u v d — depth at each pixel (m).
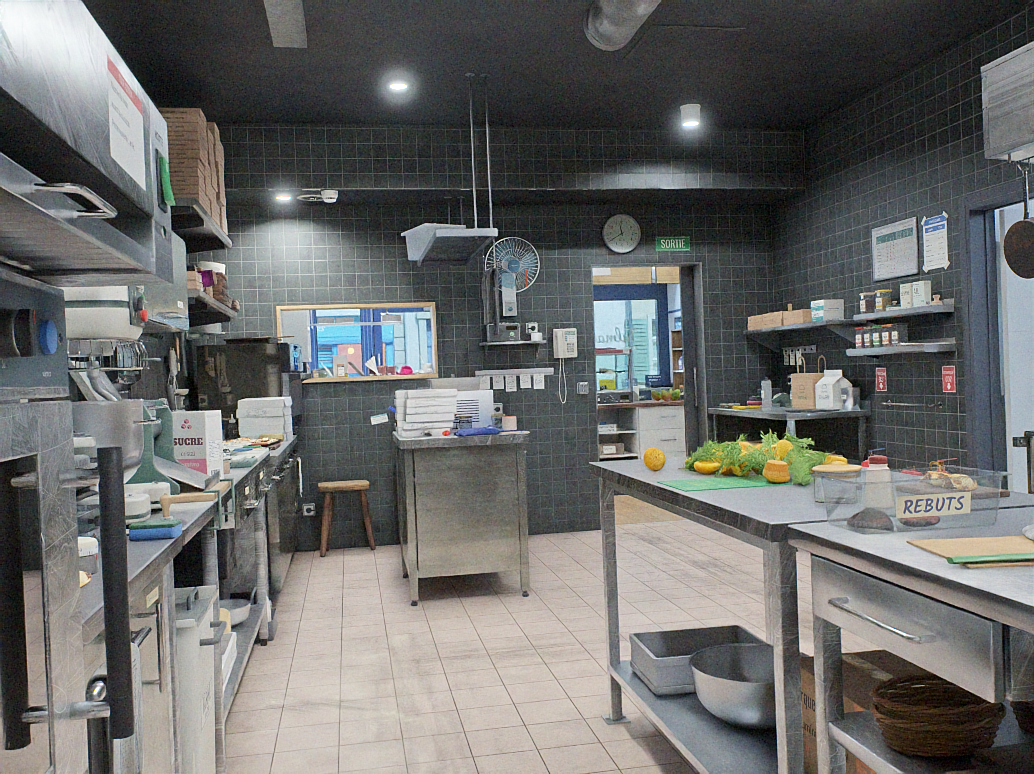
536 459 6.890
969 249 4.943
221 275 5.115
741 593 4.856
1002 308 4.958
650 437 8.893
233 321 6.490
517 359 6.860
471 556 4.910
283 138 6.003
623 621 4.403
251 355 6.025
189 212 4.576
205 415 2.911
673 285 14.024
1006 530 1.642
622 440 9.379
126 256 0.806
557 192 6.450
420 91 5.450
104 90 0.737
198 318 5.914
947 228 5.121
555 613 4.600
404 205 6.704
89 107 0.690
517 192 6.395
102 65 0.734
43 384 0.892
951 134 5.055
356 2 4.136
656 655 3.104
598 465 3.074
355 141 6.087
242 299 6.500
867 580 1.520
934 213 5.228
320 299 6.598
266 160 5.984
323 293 6.602
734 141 6.569
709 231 7.130
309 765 2.884
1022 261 3.411
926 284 5.210
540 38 4.668
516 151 6.283
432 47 4.735
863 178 5.923
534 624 4.412
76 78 0.659
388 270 6.685
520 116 6.059
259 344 6.027
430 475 4.868
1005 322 4.941
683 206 7.091
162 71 4.933
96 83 0.713
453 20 4.388
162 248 0.948
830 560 1.647
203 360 6.010
